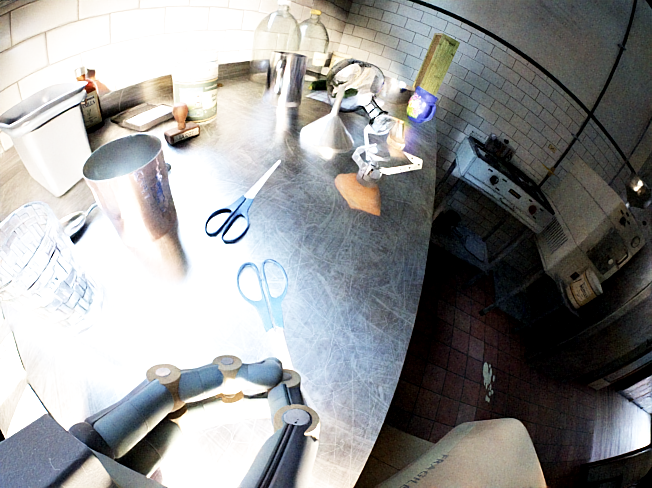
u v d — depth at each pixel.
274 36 0.696
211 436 0.118
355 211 0.311
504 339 1.242
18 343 0.085
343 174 0.366
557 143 0.860
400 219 0.324
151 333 0.154
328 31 0.969
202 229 0.235
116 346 0.136
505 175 0.866
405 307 0.229
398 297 0.236
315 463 0.119
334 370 0.174
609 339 0.560
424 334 1.178
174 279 0.191
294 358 0.174
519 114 0.919
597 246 0.603
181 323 0.168
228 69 0.616
